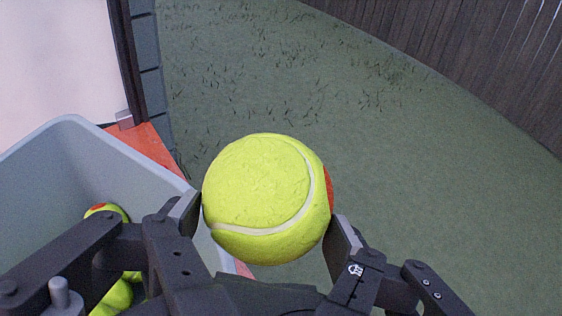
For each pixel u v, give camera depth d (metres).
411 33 3.045
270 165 0.124
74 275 0.070
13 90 0.502
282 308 0.074
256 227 0.119
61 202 0.351
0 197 0.266
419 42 3.000
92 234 0.084
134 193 0.332
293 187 0.122
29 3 0.432
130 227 0.103
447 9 2.578
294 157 0.130
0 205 0.268
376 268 0.100
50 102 0.580
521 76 2.228
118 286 0.317
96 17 0.542
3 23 0.413
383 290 0.105
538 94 2.146
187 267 0.073
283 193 0.120
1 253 0.278
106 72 0.629
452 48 2.713
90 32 0.556
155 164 0.279
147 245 0.089
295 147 0.136
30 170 0.297
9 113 0.520
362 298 0.074
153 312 0.062
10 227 0.285
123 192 0.352
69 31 0.531
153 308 0.063
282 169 0.124
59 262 0.066
